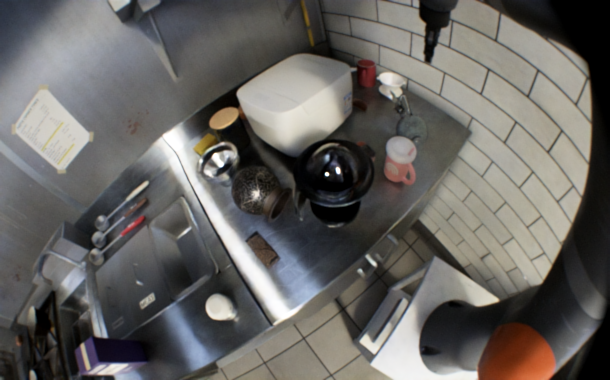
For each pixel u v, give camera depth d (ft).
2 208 1.475
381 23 1.819
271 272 1.734
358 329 3.649
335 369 3.391
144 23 1.518
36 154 1.599
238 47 2.338
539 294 0.333
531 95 0.713
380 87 2.307
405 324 1.653
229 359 3.520
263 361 3.855
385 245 2.580
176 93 2.368
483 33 0.819
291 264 1.718
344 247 1.652
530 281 1.412
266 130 1.982
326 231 1.759
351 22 2.173
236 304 1.650
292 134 1.812
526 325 0.343
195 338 1.625
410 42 1.699
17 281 2.123
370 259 1.880
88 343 1.194
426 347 1.431
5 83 0.802
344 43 2.616
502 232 1.854
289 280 1.661
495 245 2.068
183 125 2.683
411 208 1.619
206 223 2.151
